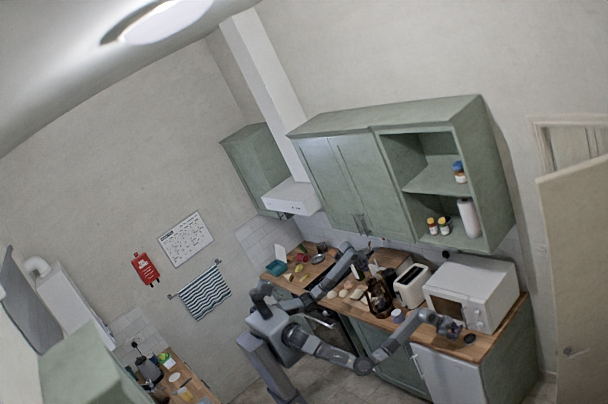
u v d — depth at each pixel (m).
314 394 3.806
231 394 4.168
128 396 1.211
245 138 3.486
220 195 3.970
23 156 2.972
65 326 2.682
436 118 1.971
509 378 2.490
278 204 3.419
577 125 1.669
